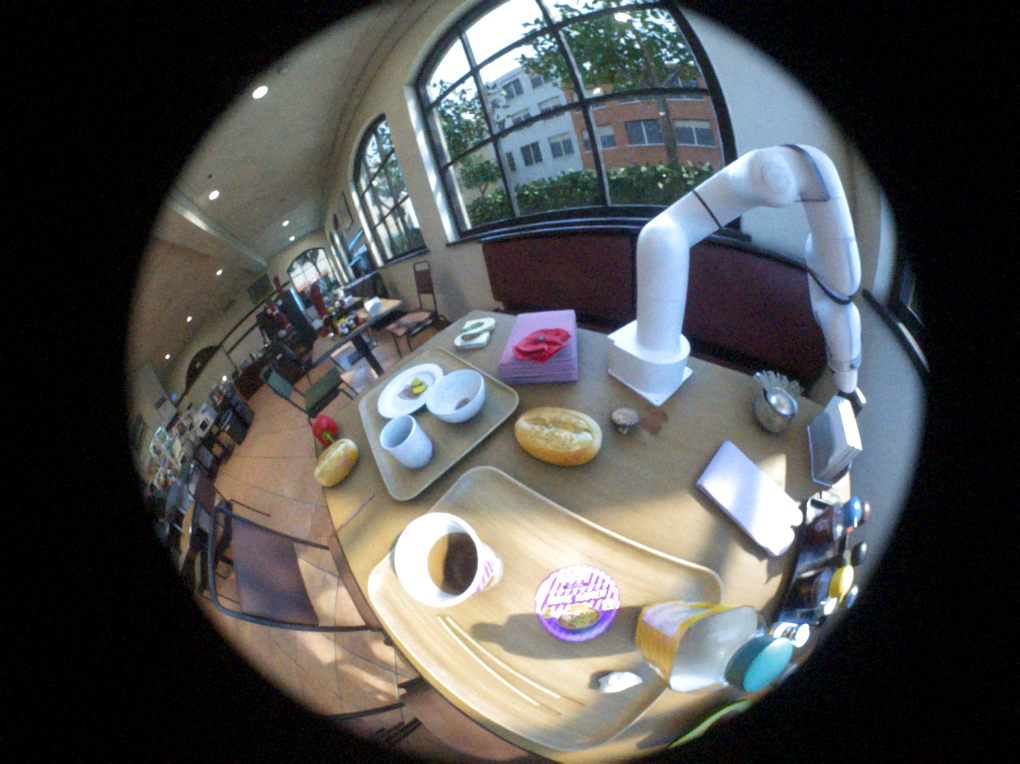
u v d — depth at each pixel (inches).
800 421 8.53
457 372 17.95
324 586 22.80
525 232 39.83
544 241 39.40
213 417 57.24
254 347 152.05
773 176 3.13
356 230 104.78
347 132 45.50
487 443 15.05
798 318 15.97
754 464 8.14
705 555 6.46
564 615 6.27
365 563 8.93
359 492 13.27
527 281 47.95
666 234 8.81
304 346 115.47
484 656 4.84
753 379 12.83
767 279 17.53
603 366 18.29
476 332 26.61
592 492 11.01
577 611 6.32
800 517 4.49
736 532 6.50
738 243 18.11
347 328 48.10
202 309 61.16
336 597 21.50
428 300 94.52
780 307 17.71
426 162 43.64
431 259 72.42
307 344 122.57
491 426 15.87
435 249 67.11
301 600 6.94
